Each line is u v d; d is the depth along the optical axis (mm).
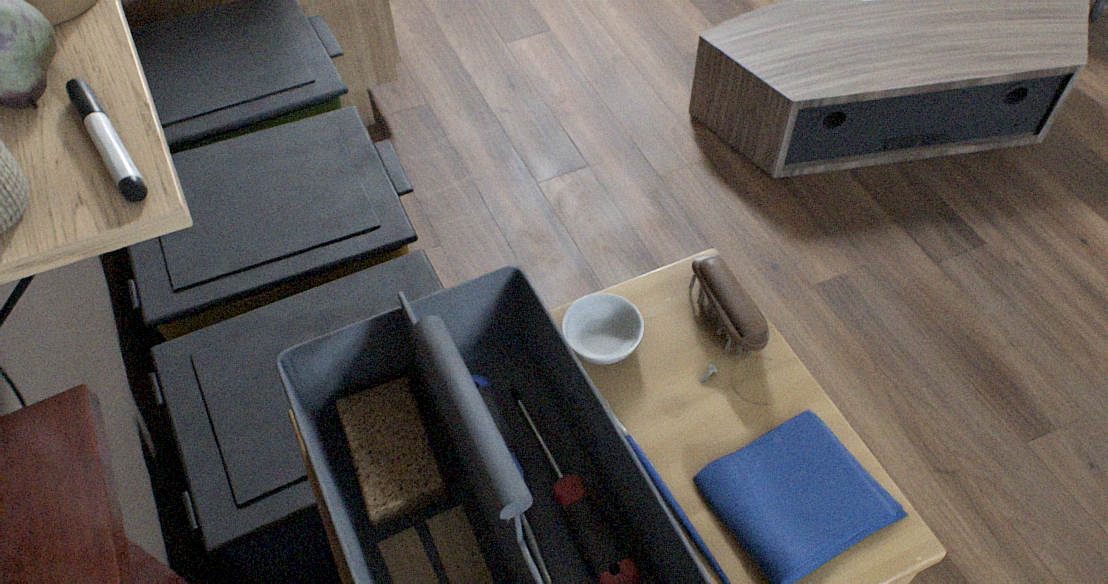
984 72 1939
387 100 2234
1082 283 1896
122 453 1047
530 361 823
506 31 2399
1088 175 2080
